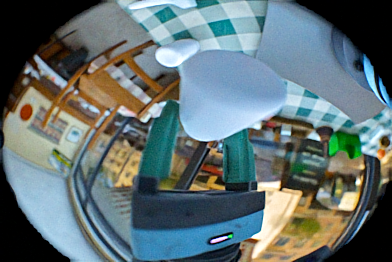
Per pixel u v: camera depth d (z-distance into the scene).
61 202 0.671
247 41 0.123
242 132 0.107
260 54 0.134
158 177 0.053
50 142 1.075
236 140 0.111
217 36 0.131
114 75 0.401
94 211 0.711
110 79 0.368
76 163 1.568
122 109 0.857
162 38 0.157
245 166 0.090
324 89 0.121
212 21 0.093
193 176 0.616
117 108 0.615
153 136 0.062
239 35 0.114
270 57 0.130
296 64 0.114
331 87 0.104
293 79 0.151
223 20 0.085
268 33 0.079
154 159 0.057
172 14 0.078
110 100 0.588
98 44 0.591
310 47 0.060
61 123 1.251
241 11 0.050
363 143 0.123
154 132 0.064
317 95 0.158
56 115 0.422
